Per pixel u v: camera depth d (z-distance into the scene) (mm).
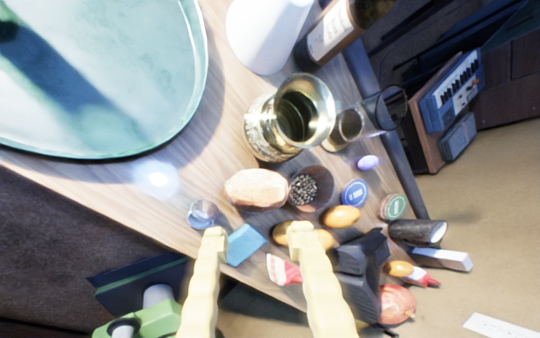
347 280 456
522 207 640
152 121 241
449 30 1409
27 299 1016
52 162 220
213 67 250
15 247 924
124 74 216
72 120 212
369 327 691
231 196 266
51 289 1044
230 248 328
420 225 478
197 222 312
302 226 132
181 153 270
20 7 174
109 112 222
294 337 851
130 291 984
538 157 710
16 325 936
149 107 235
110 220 1043
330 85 324
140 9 204
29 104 196
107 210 258
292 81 204
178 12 216
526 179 687
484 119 874
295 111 275
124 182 255
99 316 1199
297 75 202
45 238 958
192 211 282
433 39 1492
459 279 620
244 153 305
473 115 820
